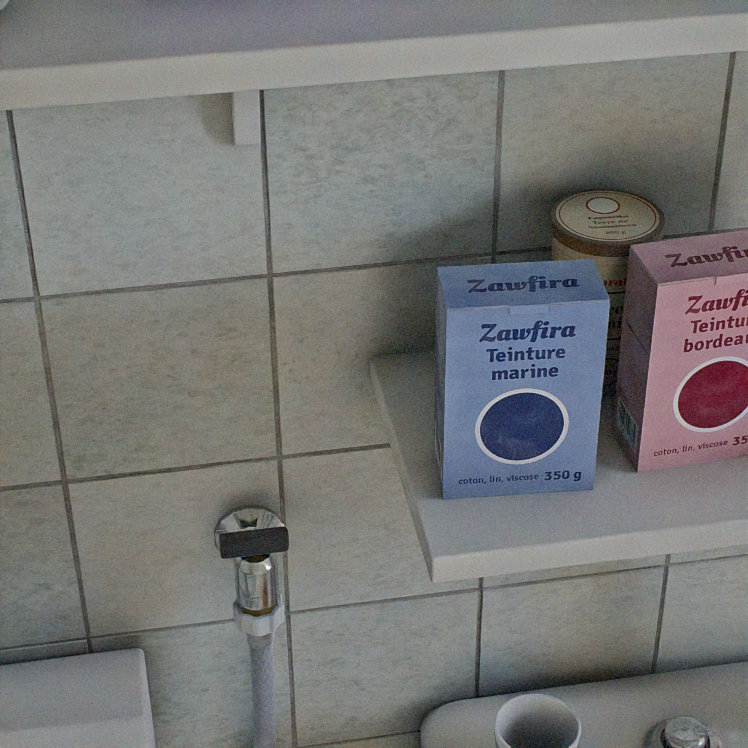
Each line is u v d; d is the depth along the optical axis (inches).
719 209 42.32
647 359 36.98
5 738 43.96
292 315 41.87
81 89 28.42
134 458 43.59
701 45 30.06
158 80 28.57
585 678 51.68
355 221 40.59
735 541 37.59
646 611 50.42
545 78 39.24
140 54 28.49
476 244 41.61
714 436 38.66
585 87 39.57
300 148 39.16
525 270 36.19
